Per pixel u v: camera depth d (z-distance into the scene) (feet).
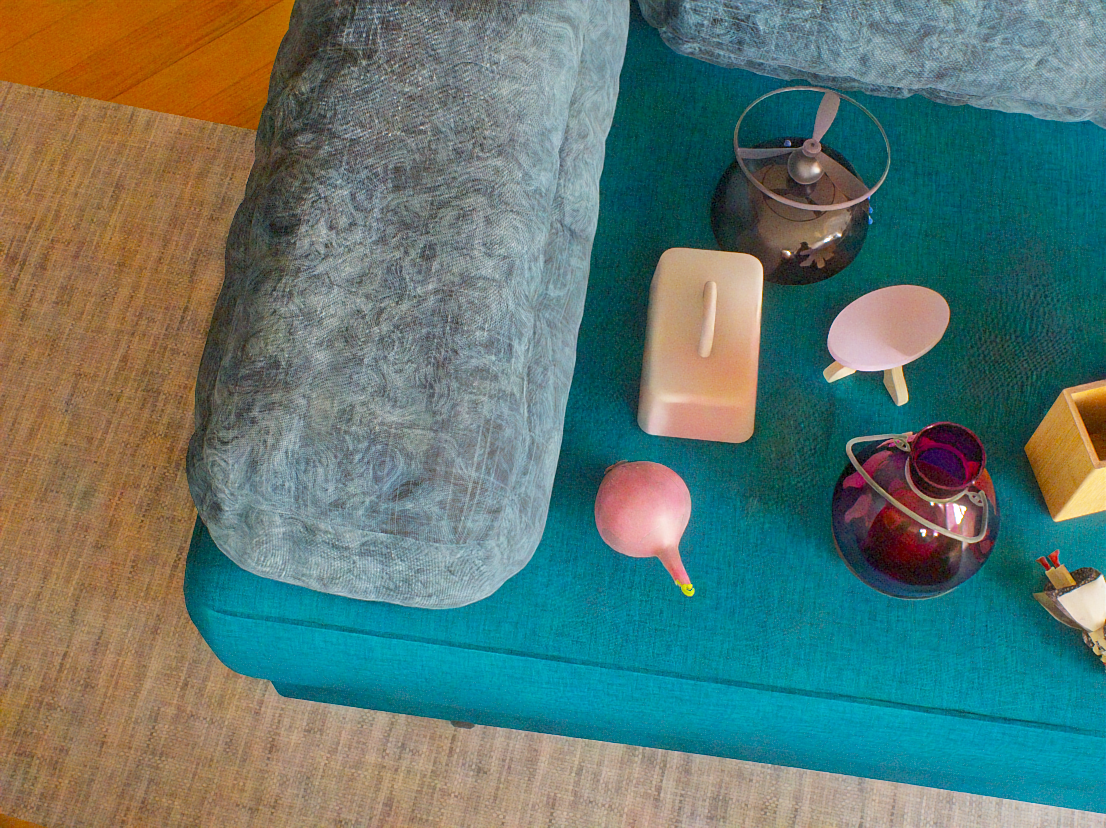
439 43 3.942
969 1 4.137
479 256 3.722
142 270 6.024
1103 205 4.438
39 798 5.230
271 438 3.576
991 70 4.243
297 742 5.298
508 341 3.679
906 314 4.086
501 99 3.888
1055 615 3.913
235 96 6.361
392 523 3.562
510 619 3.971
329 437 3.562
